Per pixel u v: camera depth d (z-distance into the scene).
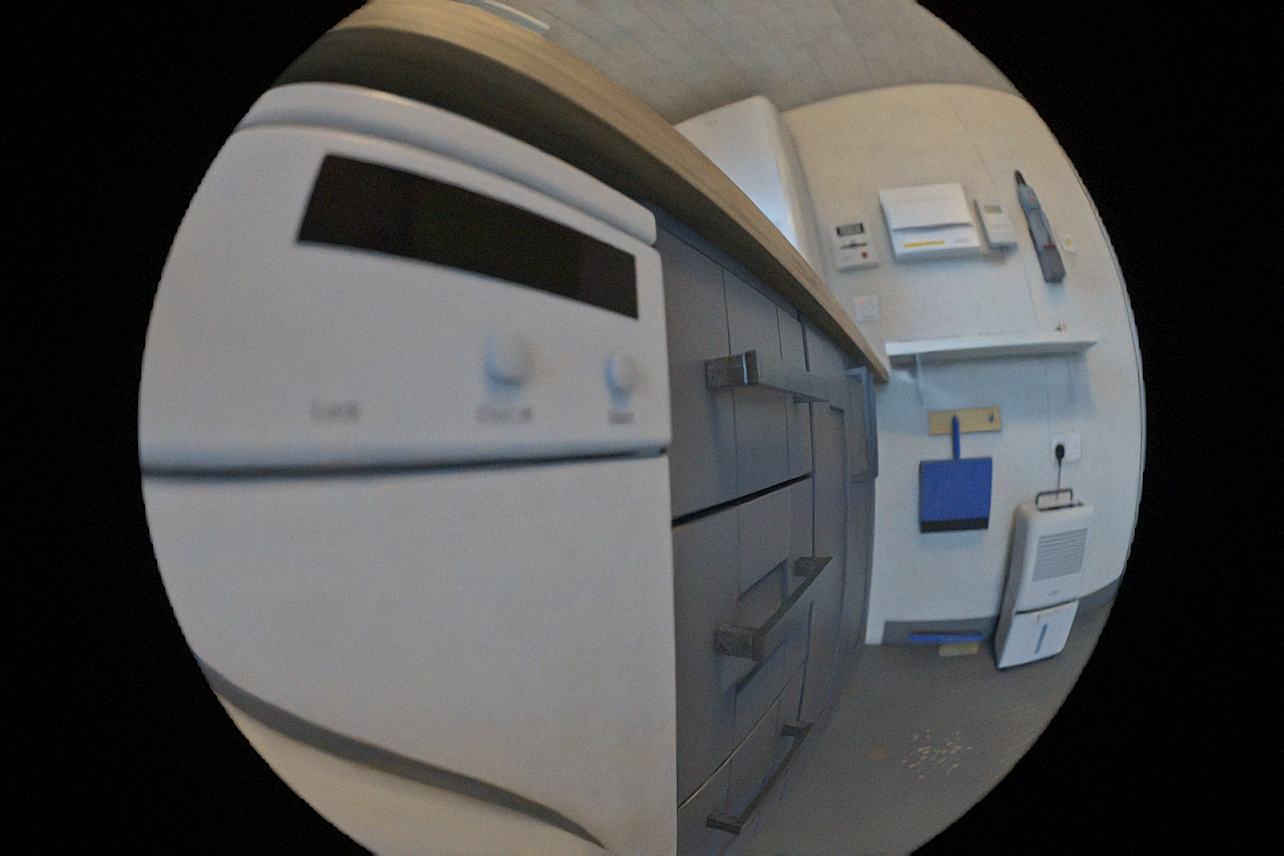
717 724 0.262
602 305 0.170
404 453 0.104
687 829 0.226
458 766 0.099
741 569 0.293
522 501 0.139
